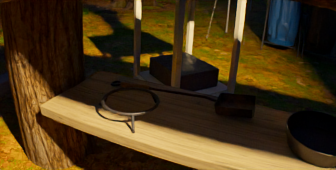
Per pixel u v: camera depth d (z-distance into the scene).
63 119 0.738
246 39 3.054
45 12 0.726
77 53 0.886
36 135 0.881
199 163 0.594
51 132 0.884
